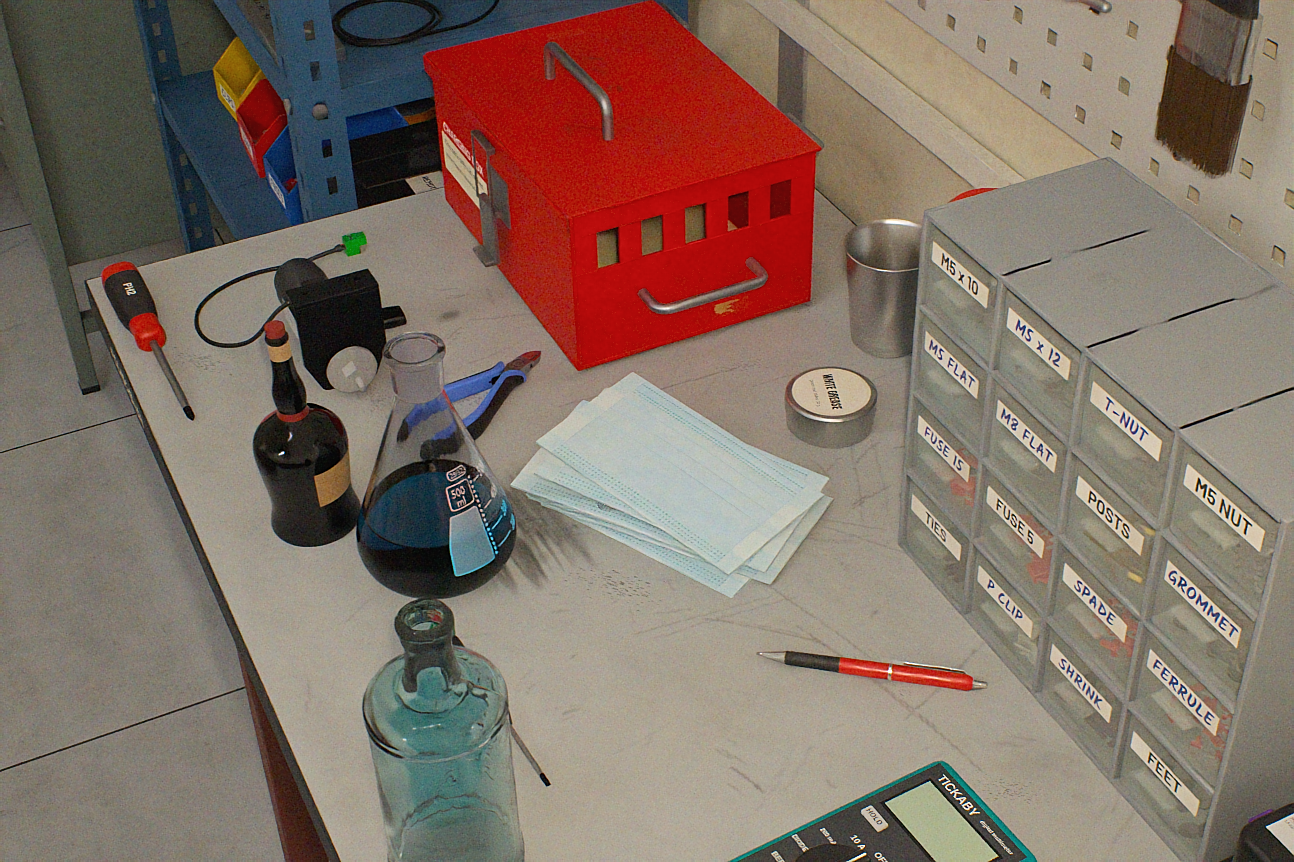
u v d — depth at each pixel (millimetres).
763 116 1401
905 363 1391
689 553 1218
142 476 2543
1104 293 999
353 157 1978
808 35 1509
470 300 1473
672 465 1245
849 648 1156
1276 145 1036
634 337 1389
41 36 2398
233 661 2257
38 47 2404
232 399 1378
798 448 1314
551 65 1450
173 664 2255
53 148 2490
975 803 1000
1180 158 1115
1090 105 1184
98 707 2202
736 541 1199
